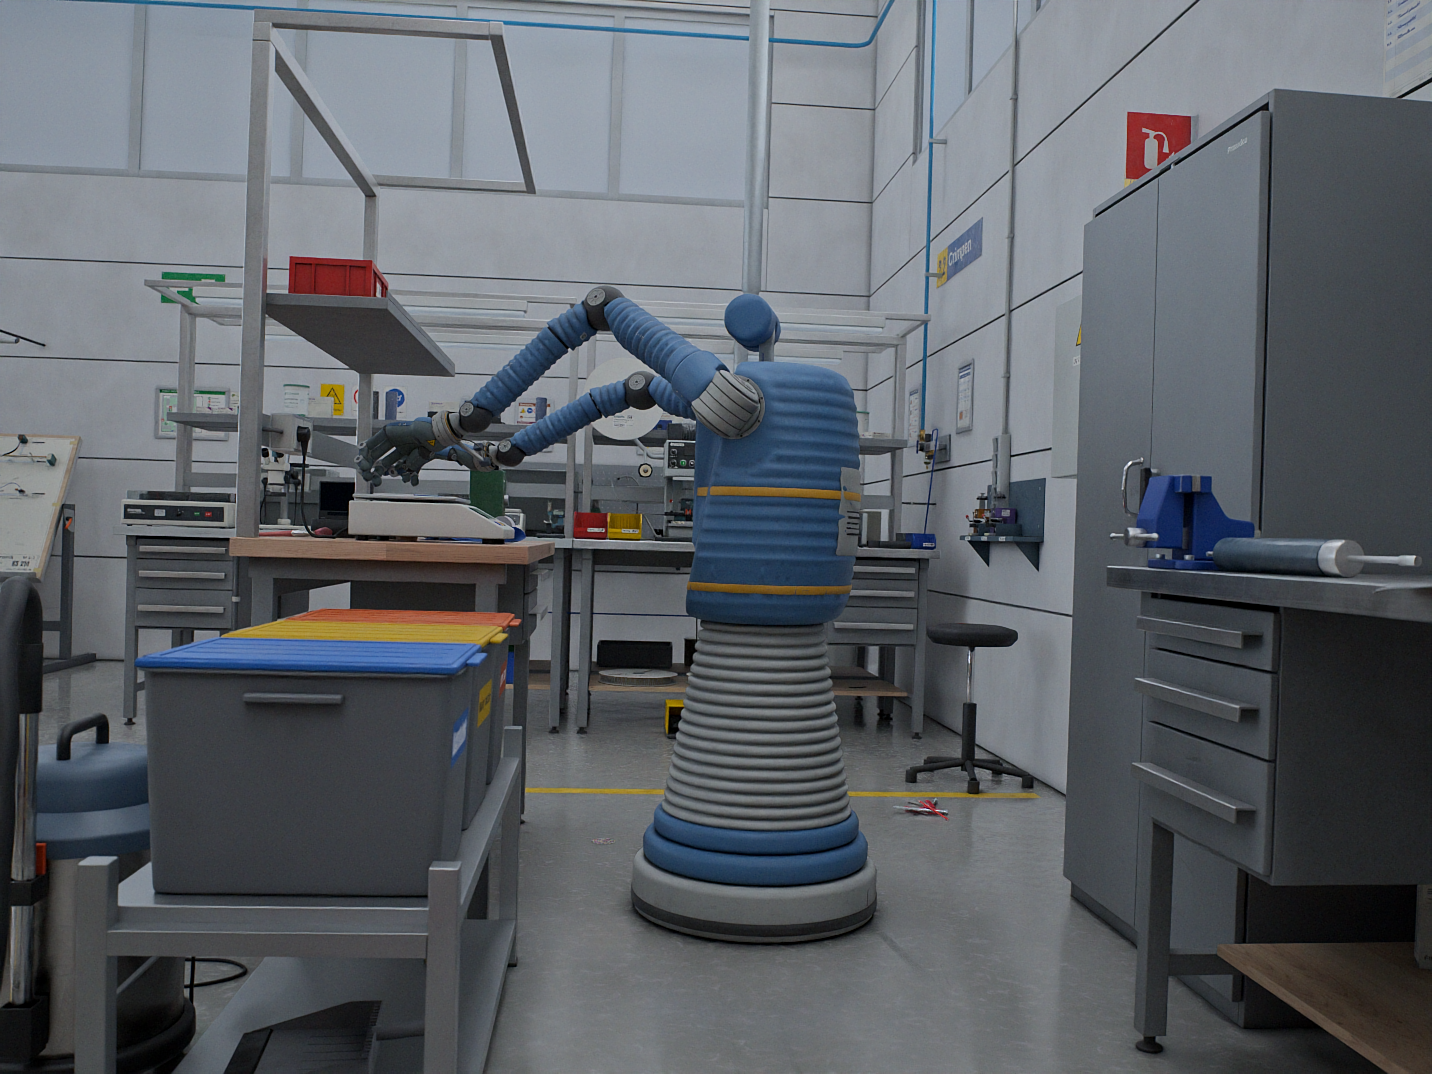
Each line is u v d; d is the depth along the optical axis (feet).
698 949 8.943
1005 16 18.552
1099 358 10.159
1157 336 9.075
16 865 5.777
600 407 11.331
